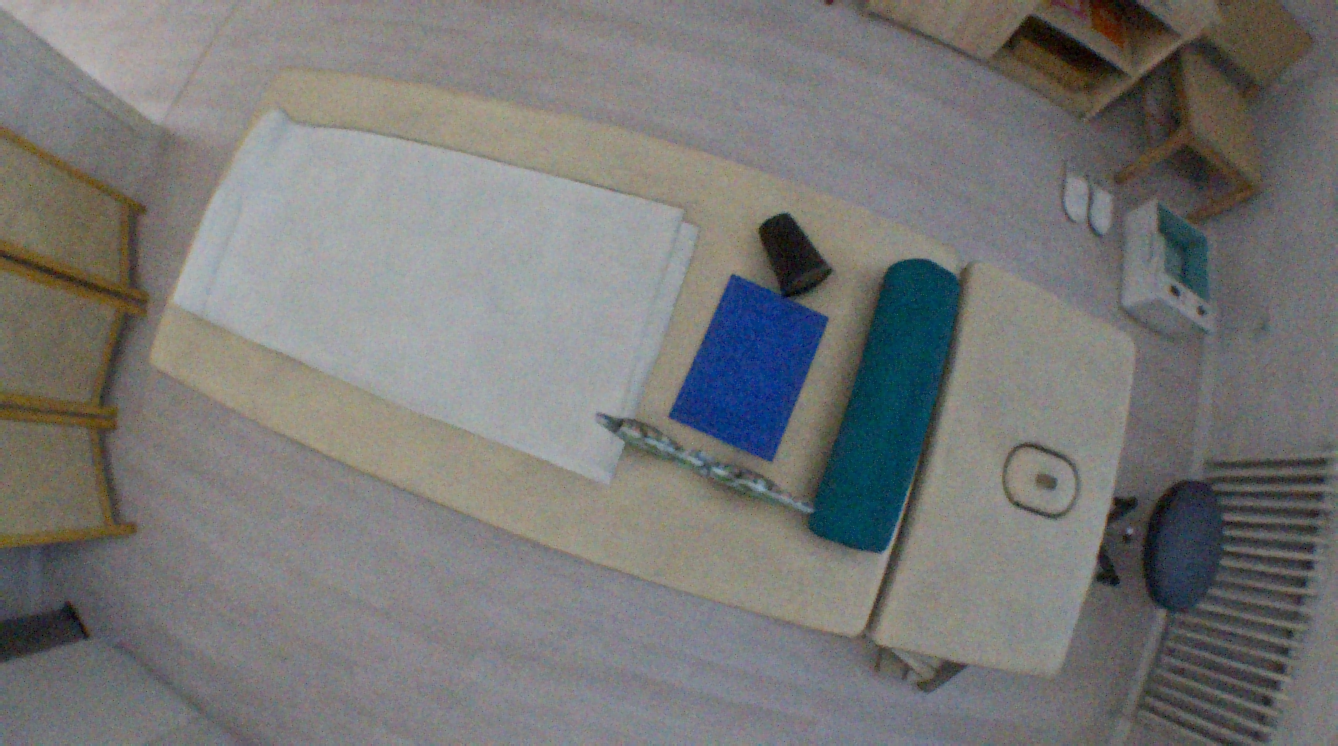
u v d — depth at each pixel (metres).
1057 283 1.543
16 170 0.883
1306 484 0.918
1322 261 0.936
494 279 0.881
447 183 0.901
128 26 1.677
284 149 0.893
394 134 0.917
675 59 1.611
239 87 1.608
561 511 0.845
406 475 0.849
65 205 1.119
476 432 0.857
